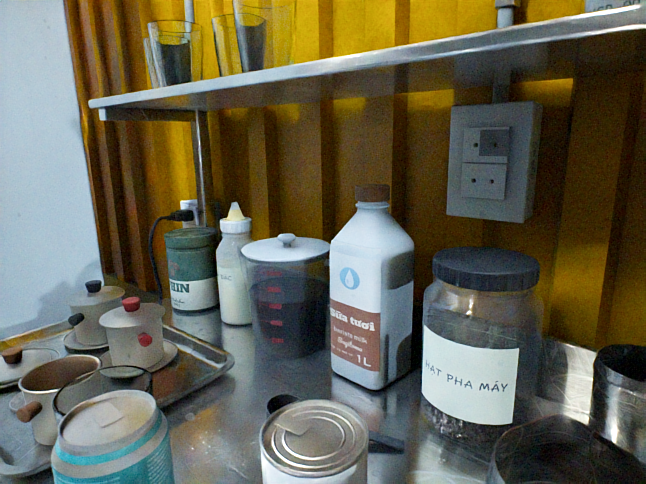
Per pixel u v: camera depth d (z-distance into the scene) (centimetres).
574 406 44.0
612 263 43.2
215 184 83.5
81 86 116.9
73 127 72.6
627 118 39.4
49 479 36.4
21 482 36.2
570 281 45.0
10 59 64.9
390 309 46.5
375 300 45.1
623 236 43.0
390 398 46.7
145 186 107.0
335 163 65.6
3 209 66.8
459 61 29.1
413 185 57.5
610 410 33.4
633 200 41.9
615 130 40.0
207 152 76.4
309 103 63.9
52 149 70.7
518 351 36.3
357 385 49.3
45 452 39.0
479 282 35.9
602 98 40.2
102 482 23.8
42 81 68.3
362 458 27.7
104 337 59.2
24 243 69.6
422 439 40.3
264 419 43.6
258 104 62.8
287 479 26.3
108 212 124.7
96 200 124.0
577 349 42.8
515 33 24.3
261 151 72.9
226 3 75.0
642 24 20.7
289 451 28.0
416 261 59.4
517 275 35.5
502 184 43.4
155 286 113.7
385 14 53.1
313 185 66.5
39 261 71.5
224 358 53.0
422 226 57.8
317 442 28.8
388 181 57.4
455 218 52.1
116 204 116.1
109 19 98.8
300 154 67.1
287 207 74.5
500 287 35.7
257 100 56.1
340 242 47.1
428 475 36.1
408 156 57.2
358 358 48.0
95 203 124.2
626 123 39.5
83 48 115.4
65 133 71.8
